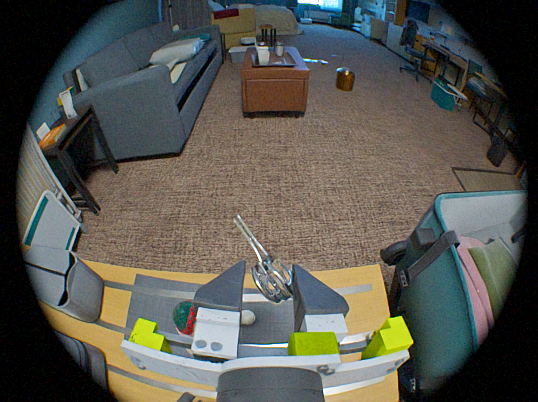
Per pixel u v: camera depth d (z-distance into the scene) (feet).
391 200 4.044
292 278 0.552
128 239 3.469
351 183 4.314
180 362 0.281
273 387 0.234
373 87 7.642
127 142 4.211
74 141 3.902
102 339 1.020
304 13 20.418
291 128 5.470
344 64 9.391
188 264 3.250
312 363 0.273
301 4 19.689
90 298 1.072
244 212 3.881
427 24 9.283
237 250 3.429
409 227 3.641
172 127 4.130
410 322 1.160
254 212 3.882
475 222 1.395
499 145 4.481
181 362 0.281
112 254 3.251
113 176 4.493
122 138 4.114
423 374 0.828
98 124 3.625
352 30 20.131
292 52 5.690
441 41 9.051
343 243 3.493
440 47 7.825
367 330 1.171
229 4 19.428
